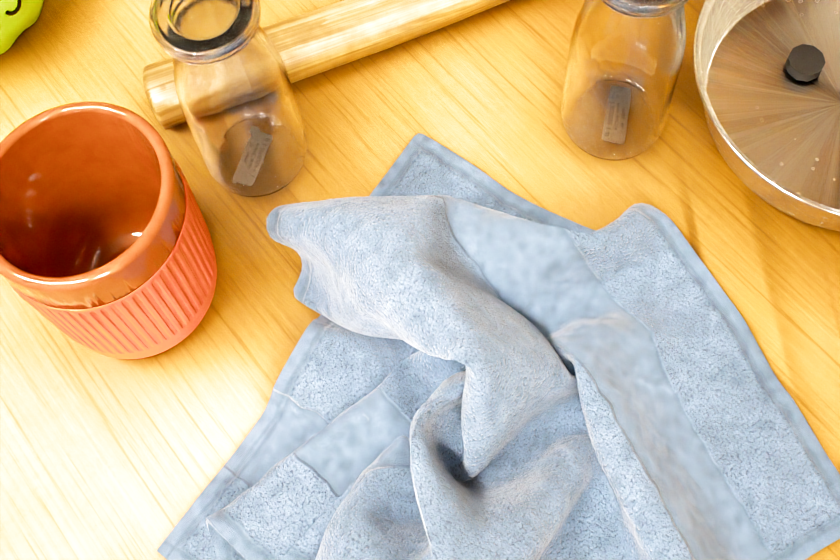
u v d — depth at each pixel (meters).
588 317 0.424
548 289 0.423
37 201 0.403
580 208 0.451
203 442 0.417
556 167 0.460
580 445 0.393
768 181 0.404
